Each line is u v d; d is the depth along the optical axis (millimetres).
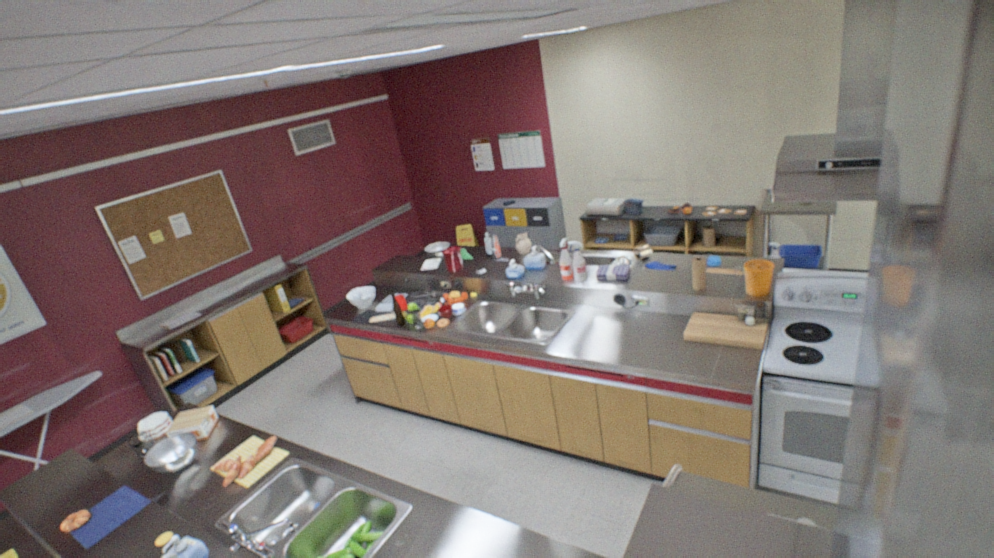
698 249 5406
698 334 2984
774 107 4858
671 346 2997
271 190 5737
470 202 7201
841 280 2846
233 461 2664
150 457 2722
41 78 1023
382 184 7176
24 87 1106
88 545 2123
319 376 5205
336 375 5166
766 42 4666
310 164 6149
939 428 200
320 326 6023
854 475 369
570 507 3193
